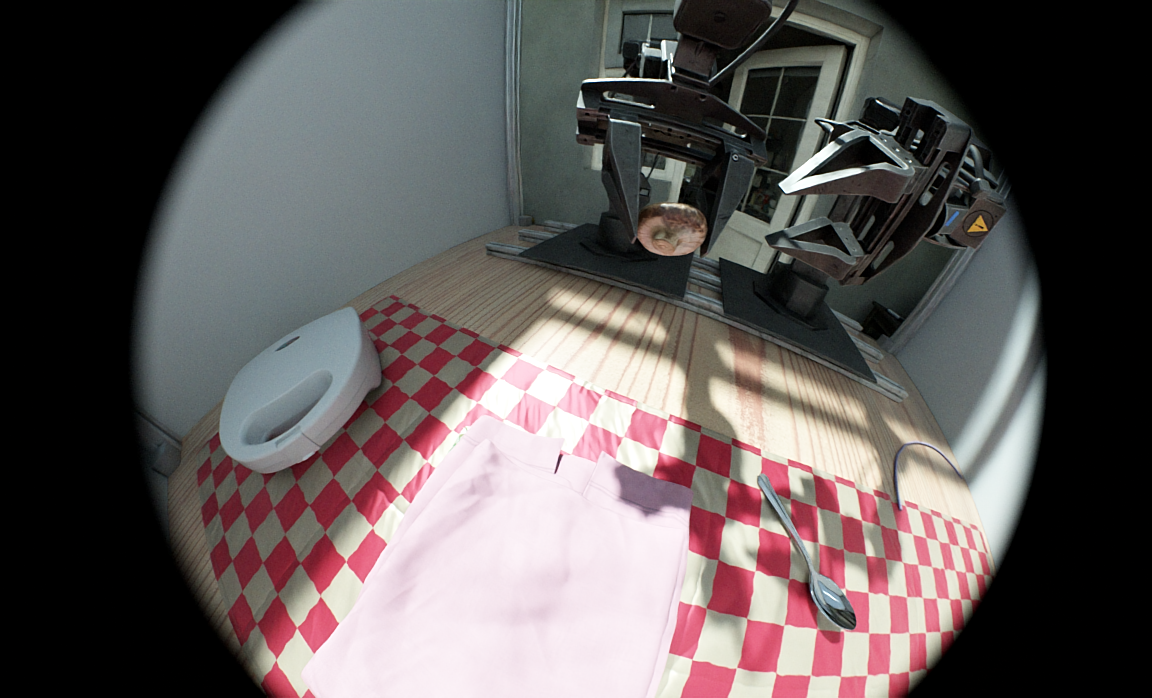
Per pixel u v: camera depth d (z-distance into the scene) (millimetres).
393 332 344
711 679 92
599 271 463
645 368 330
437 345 330
